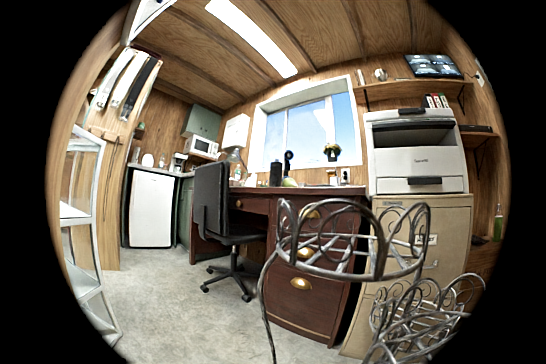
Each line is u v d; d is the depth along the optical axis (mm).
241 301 794
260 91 1977
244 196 843
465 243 209
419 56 661
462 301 207
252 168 1850
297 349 416
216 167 819
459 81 407
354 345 333
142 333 268
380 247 94
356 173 1099
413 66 709
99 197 577
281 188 666
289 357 367
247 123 1952
